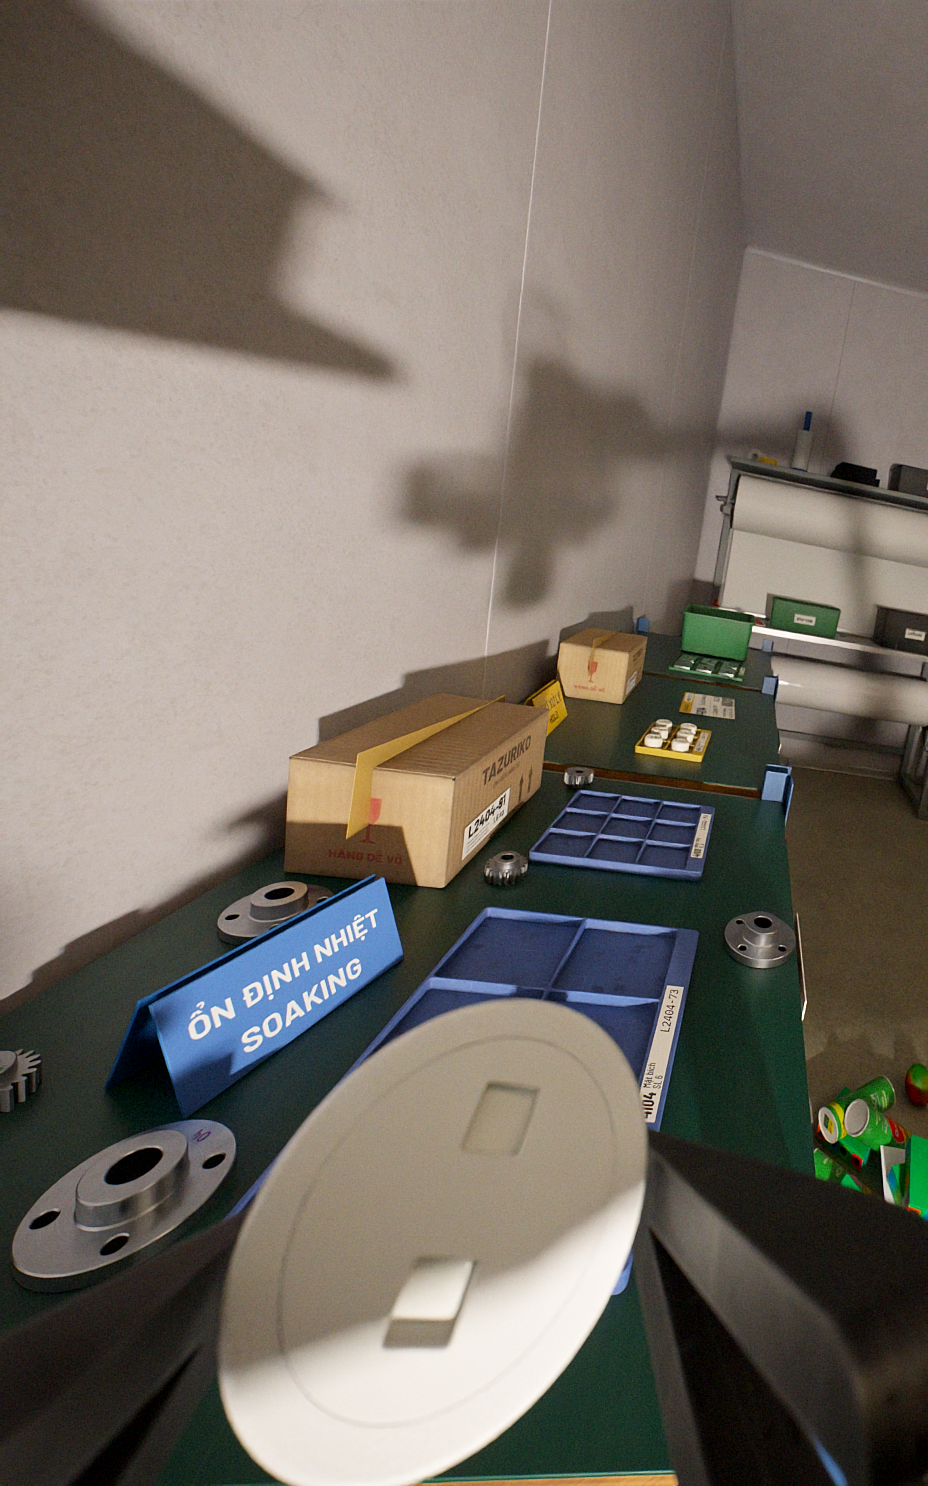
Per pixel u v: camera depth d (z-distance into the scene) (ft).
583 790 2.178
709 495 10.734
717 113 5.841
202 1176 0.810
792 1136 1.054
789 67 6.257
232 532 1.325
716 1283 0.233
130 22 0.976
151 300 1.080
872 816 10.145
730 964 1.460
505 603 2.850
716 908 1.675
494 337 2.316
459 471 2.230
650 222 4.180
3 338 0.888
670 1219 0.279
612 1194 0.285
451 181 1.884
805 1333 0.182
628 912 1.583
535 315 2.637
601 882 1.693
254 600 1.415
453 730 1.778
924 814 10.473
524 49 2.174
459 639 2.456
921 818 10.431
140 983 1.106
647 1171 0.314
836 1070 4.859
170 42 1.039
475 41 1.882
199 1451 0.603
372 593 1.846
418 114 1.683
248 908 1.305
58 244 0.933
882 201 8.182
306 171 1.354
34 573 0.976
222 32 1.122
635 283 4.073
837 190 8.133
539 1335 0.252
